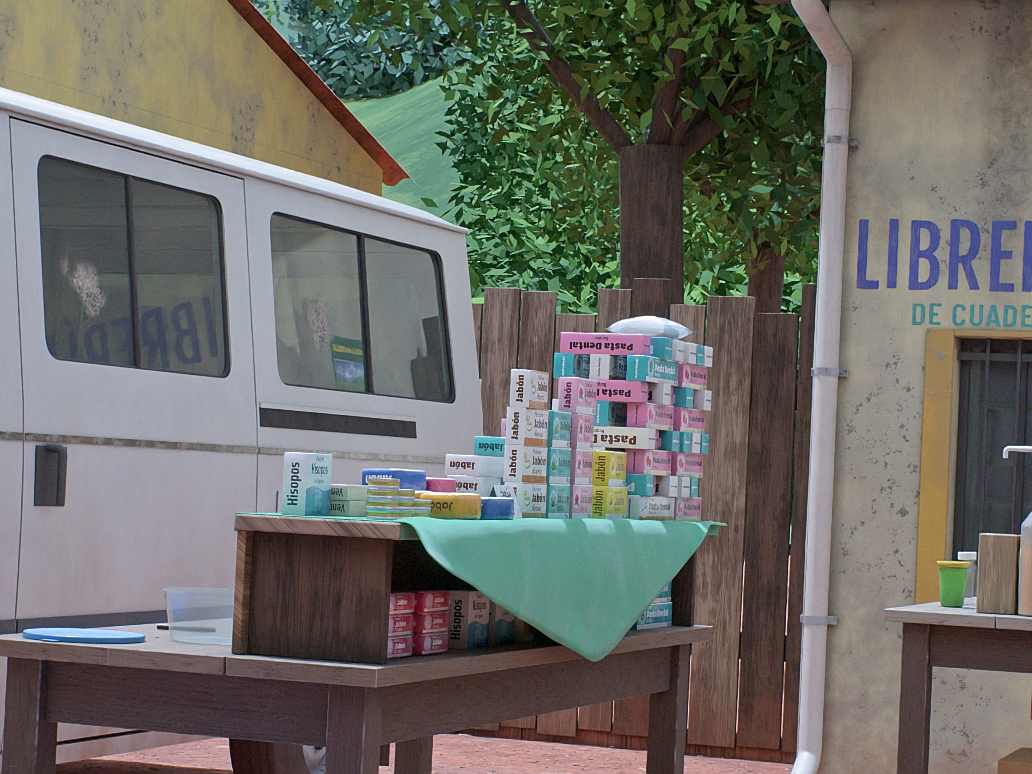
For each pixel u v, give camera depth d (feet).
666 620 15.307
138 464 20.291
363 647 11.334
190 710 11.627
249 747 23.134
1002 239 27.005
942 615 17.491
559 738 32.751
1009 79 27.059
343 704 11.291
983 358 27.199
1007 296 26.954
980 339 27.386
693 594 15.475
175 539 20.863
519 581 12.270
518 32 46.339
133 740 20.478
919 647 17.655
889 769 27.165
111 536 19.922
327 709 11.379
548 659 13.036
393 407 24.911
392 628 11.618
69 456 19.335
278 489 22.556
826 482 27.282
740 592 31.896
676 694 15.395
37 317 19.049
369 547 11.347
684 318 32.339
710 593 32.035
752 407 31.959
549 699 13.526
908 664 17.677
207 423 21.370
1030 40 26.995
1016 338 27.041
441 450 25.939
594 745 32.534
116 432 19.990
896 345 27.355
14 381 18.683
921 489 27.146
